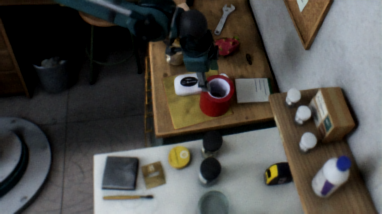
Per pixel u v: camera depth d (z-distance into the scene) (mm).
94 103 2153
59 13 2432
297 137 977
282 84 1428
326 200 872
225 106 1272
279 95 1059
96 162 1103
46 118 2005
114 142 2018
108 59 2398
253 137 1300
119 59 2419
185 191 1112
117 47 2483
